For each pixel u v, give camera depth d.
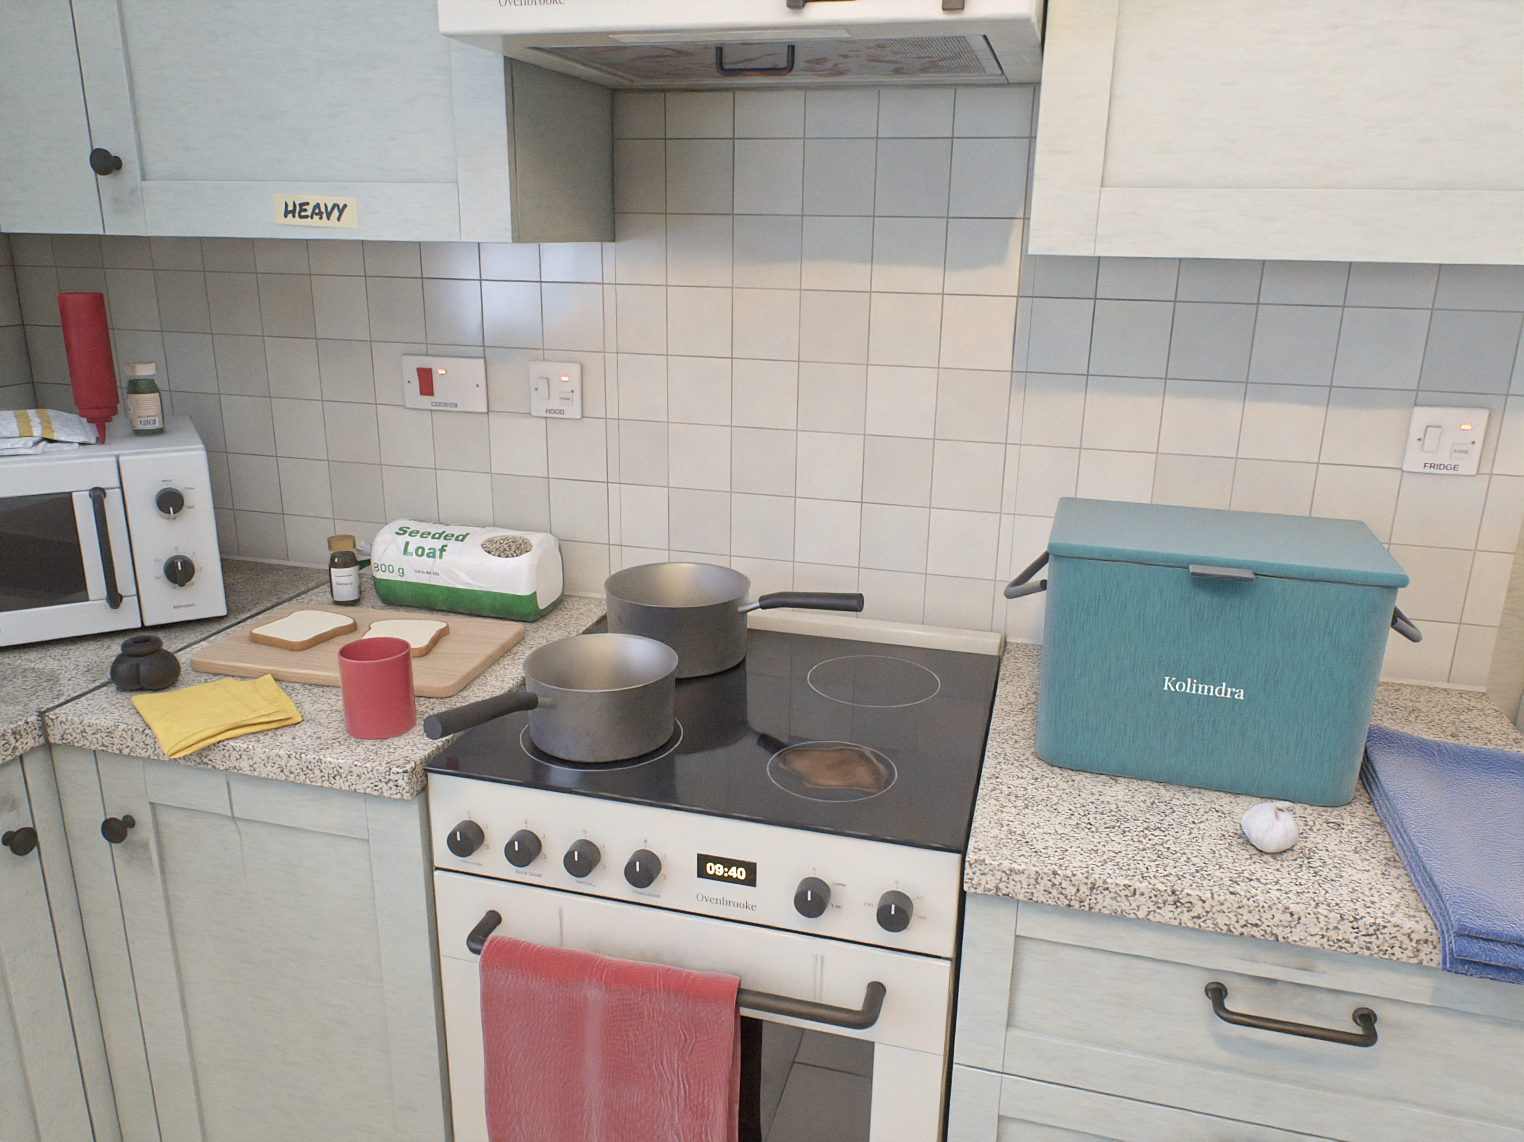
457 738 1.318
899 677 1.505
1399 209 1.086
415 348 1.759
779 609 1.716
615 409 1.697
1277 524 1.262
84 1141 1.489
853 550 1.658
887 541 1.641
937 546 1.623
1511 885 0.994
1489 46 1.038
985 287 1.507
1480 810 1.128
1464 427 1.392
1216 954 1.048
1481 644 1.465
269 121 1.385
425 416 1.787
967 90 1.446
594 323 1.668
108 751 1.328
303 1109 1.449
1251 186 1.121
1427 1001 1.007
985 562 1.610
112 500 1.528
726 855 1.170
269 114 1.383
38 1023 1.401
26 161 1.486
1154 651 1.175
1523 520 1.420
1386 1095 1.050
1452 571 1.450
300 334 1.806
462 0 1.121
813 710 1.398
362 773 1.234
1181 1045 1.092
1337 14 1.063
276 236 1.418
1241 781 1.187
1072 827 1.123
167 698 1.363
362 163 1.368
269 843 1.337
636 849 1.198
